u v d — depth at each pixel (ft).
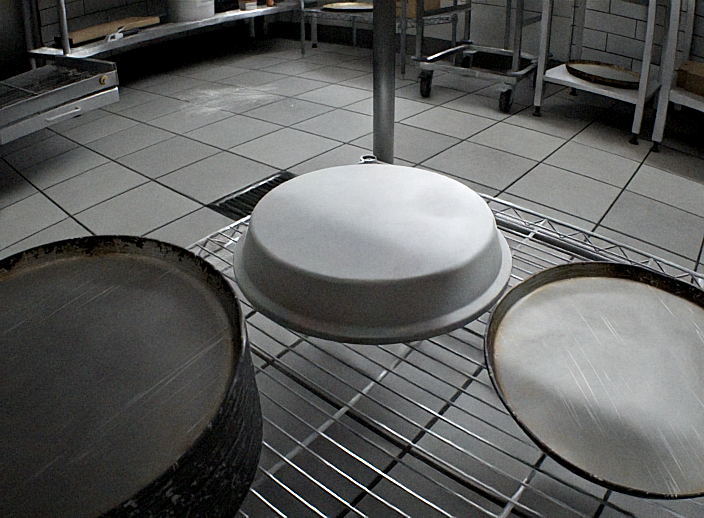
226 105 7.521
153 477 1.037
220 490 1.179
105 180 5.378
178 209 4.737
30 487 0.972
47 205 4.925
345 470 2.430
